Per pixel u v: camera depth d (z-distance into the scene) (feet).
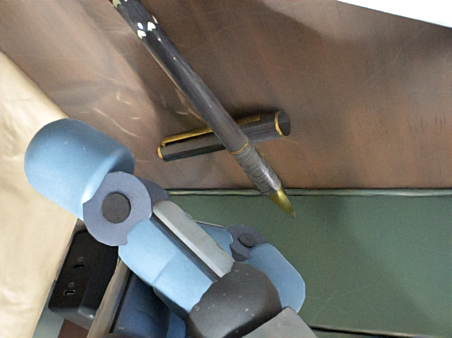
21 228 0.683
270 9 0.534
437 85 0.576
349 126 0.663
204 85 0.599
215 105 0.611
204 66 0.624
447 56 0.540
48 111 0.730
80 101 0.734
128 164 0.368
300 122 0.675
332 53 0.567
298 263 0.739
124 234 0.338
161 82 0.664
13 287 0.665
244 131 0.668
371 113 0.634
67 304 1.007
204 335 0.318
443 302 0.650
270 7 0.532
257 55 0.591
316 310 0.695
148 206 0.337
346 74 0.589
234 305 0.315
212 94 0.609
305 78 0.607
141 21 0.538
